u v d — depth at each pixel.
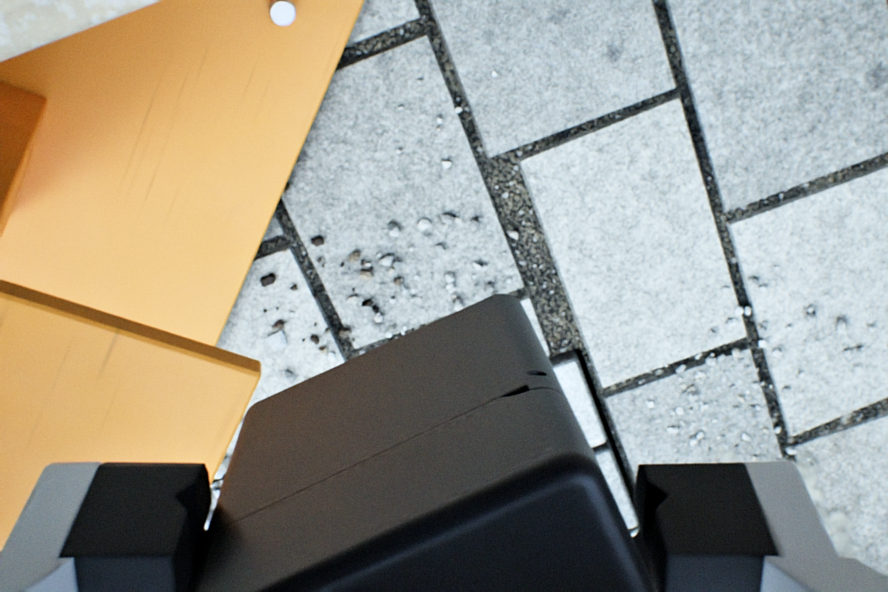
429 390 0.134
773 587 0.112
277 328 1.072
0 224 0.819
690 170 1.037
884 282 1.110
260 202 0.996
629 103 1.002
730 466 0.125
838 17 0.987
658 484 0.123
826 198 1.063
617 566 0.103
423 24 0.960
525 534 0.102
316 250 1.040
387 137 0.997
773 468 0.125
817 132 1.033
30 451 0.542
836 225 1.077
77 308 0.519
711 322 1.110
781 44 0.993
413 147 1.004
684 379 1.136
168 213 0.993
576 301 1.086
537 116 1.000
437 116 0.993
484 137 1.005
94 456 0.547
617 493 1.181
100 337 0.519
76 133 0.955
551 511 0.102
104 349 0.522
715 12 0.975
